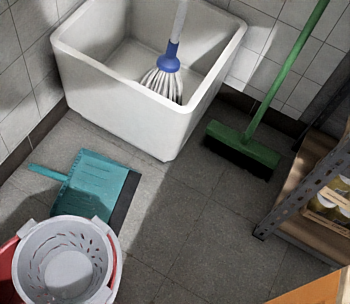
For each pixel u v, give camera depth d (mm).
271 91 1144
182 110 1010
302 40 999
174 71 1139
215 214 1316
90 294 905
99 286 895
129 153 1381
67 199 1266
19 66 1029
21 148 1254
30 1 939
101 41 1307
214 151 1402
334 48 1133
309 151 1334
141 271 1194
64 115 1418
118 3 1288
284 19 1141
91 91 1149
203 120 1493
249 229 1308
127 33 1456
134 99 1063
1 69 968
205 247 1257
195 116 1153
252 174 1393
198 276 1211
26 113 1177
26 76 1080
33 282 934
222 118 1510
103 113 1221
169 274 1201
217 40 1285
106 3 1218
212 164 1407
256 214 1337
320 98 1308
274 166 1315
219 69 1095
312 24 961
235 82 1435
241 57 1331
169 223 1279
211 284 1205
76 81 1147
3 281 1004
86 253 1030
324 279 441
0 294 1015
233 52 1179
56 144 1358
